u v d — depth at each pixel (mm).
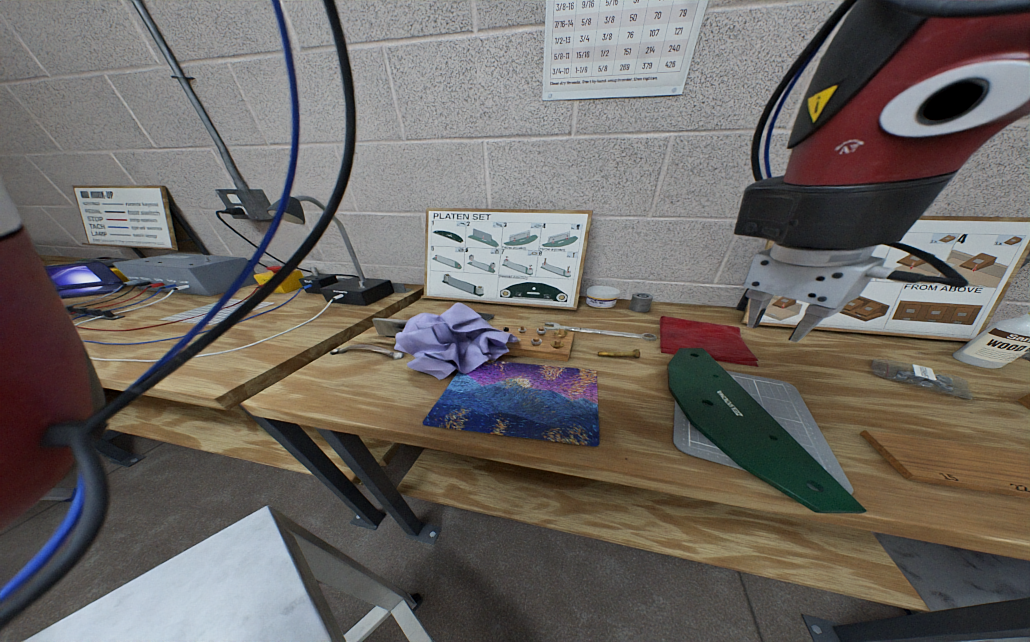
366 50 615
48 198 1100
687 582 849
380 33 592
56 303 126
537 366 529
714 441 364
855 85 153
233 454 953
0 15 722
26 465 115
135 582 282
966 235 575
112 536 957
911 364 540
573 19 522
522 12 532
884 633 644
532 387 473
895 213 184
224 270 891
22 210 1176
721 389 449
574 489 845
